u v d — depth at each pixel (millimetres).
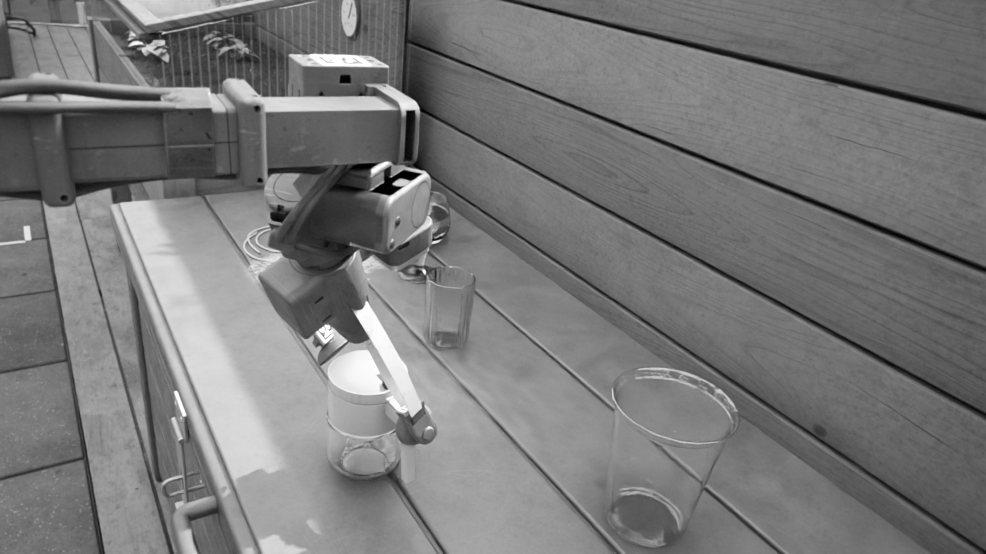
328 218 438
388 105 395
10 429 1638
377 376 678
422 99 1683
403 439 643
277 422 794
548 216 1331
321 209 437
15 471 1524
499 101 1411
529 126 1339
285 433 778
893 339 810
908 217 776
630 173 1129
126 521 1433
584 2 1161
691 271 1052
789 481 795
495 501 719
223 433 768
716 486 775
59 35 5884
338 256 470
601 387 925
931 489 799
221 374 863
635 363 987
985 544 759
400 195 438
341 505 692
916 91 750
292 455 748
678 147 1133
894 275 798
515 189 1410
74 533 1394
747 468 808
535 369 947
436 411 842
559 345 1009
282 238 435
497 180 1461
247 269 1118
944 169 738
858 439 866
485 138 1475
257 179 368
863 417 856
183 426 808
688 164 1026
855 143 814
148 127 332
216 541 913
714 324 1030
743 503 755
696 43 984
